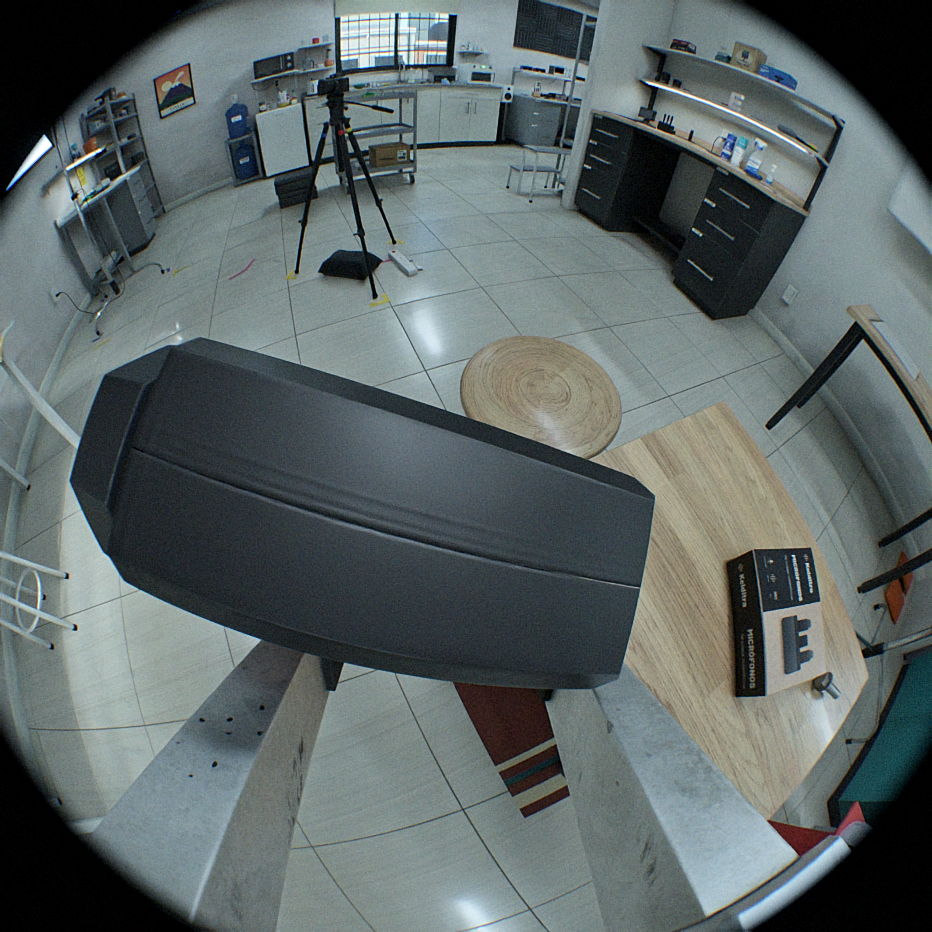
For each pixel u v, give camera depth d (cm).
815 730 27.9
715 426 54.1
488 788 70.3
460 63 264.9
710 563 42.0
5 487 76.8
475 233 199.3
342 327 147.1
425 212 214.8
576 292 172.1
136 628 78.4
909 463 102.1
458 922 44.2
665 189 196.4
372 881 51.2
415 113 192.7
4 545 68.1
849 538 110.9
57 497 94.1
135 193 165.8
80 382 127.9
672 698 33.3
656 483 47.6
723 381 150.1
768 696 32.2
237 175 285.3
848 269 106.4
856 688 29.9
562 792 69.2
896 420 107.0
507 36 235.6
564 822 64.6
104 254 185.1
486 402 65.2
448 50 247.4
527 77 301.6
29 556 77.2
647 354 152.3
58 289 124.5
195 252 193.8
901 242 63.1
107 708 60.8
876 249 81.8
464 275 171.9
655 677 34.7
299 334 144.4
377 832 60.8
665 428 52.7
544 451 5.2
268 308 153.9
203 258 187.1
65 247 121.8
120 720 60.4
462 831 63.1
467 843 61.0
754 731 29.8
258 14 109.0
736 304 170.0
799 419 144.9
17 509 84.1
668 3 68.1
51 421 83.6
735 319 183.5
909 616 84.8
